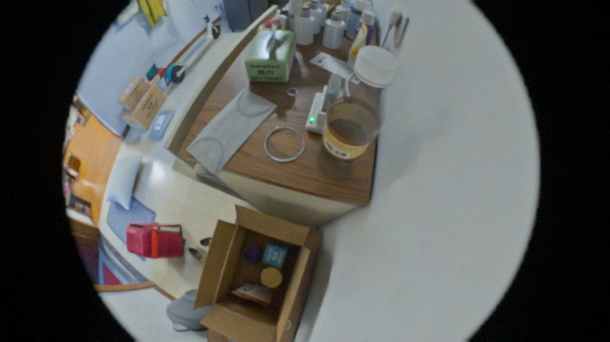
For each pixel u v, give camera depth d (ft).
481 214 0.249
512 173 0.173
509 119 0.181
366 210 1.075
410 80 0.762
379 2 1.675
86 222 2.616
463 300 0.194
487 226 0.220
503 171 0.202
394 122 0.928
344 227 1.503
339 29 1.224
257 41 1.114
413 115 0.701
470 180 0.312
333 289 1.186
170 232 3.066
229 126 1.083
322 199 1.205
